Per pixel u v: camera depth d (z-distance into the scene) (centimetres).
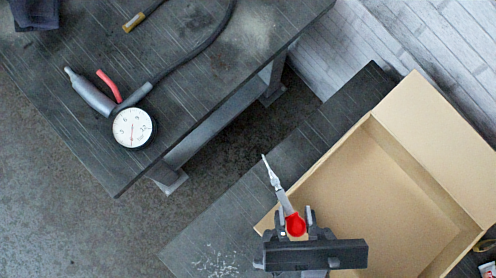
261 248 95.1
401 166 129.9
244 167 211.7
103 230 209.3
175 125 122.3
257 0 124.9
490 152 112.9
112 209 210.1
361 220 130.1
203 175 211.4
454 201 117.8
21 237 208.9
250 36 124.1
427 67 122.0
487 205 115.3
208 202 210.5
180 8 124.7
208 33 124.2
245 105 193.6
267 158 131.7
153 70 123.4
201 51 123.8
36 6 121.4
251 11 124.7
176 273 129.2
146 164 121.5
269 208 130.6
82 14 124.5
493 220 115.5
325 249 79.5
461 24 98.2
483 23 92.3
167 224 209.7
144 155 121.6
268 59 123.8
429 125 115.6
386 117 118.0
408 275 128.9
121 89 123.0
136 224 209.6
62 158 211.8
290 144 132.0
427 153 116.9
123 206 210.2
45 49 123.8
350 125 132.5
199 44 123.9
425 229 129.9
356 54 151.1
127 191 210.7
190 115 122.5
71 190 210.7
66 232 209.2
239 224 130.3
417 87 114.7
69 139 121.9
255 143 212.6
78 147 121.7
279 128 213.1
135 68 123.4
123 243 208.9
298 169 131.5
